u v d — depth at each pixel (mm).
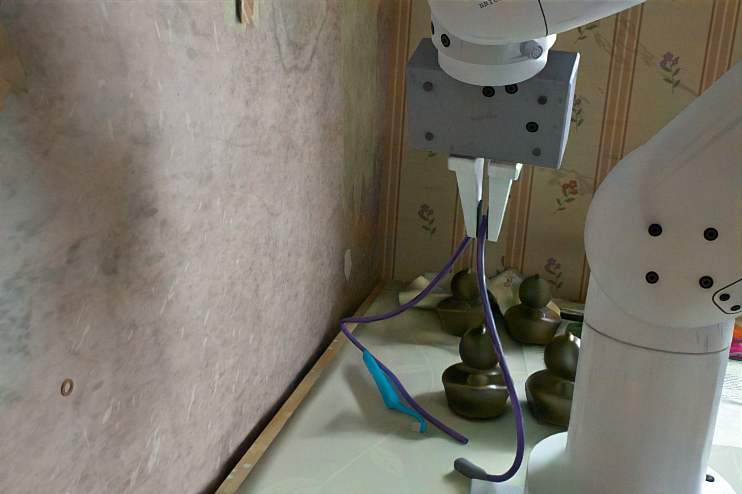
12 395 318
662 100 1030
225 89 512
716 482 418
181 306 478
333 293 905
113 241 387
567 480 405
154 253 434
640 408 366
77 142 346
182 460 505
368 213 1075
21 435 327
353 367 774
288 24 631
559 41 1043
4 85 287
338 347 832
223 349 559
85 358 372
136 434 435
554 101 424
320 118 763
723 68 1003
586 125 1060
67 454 365
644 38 1017
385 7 1041
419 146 485
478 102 443
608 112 1050
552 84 416
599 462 385
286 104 648
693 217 252
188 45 449
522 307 884
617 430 375
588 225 295
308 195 749
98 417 390
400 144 1128
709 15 992
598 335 380
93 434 387
